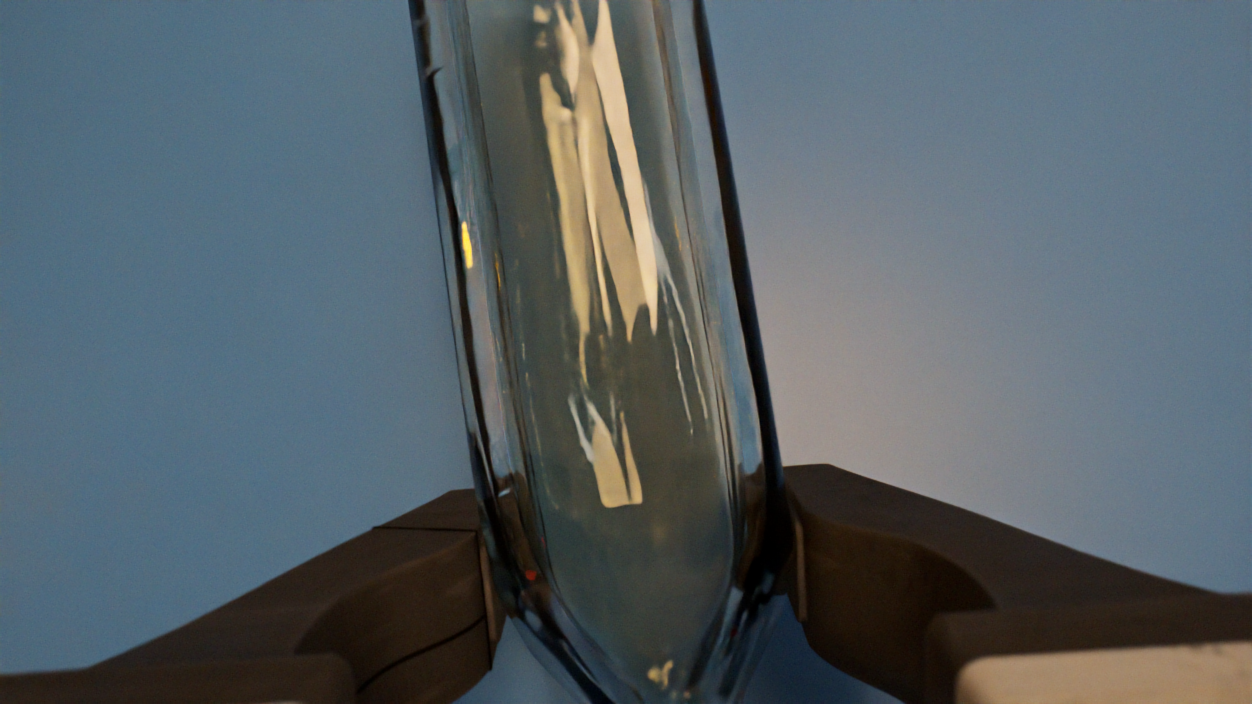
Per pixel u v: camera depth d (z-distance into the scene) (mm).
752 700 141
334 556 101
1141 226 163
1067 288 160
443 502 119
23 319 168
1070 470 150
